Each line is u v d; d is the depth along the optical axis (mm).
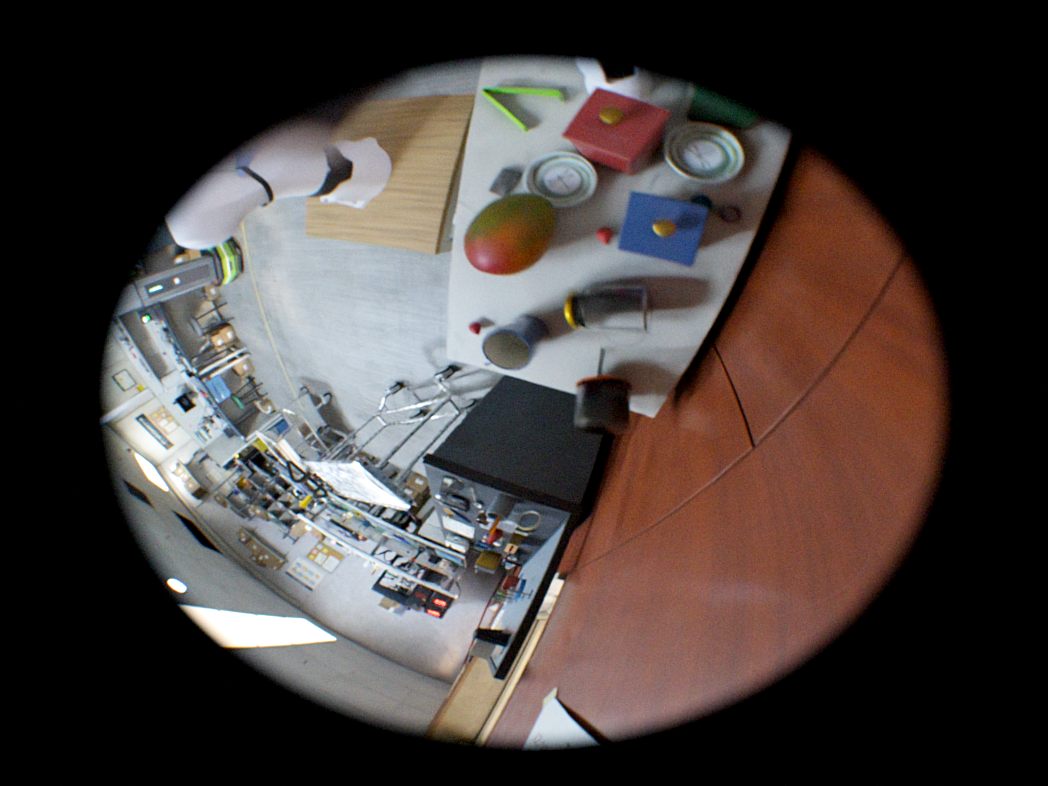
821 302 166
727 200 248
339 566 3461
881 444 90
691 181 248
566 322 461
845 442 118
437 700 1613
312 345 2086
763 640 90
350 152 307
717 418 324
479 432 987
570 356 503
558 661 319
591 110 162
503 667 401
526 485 838
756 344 276
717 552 195
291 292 1739
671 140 205
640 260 353
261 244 1483
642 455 594
